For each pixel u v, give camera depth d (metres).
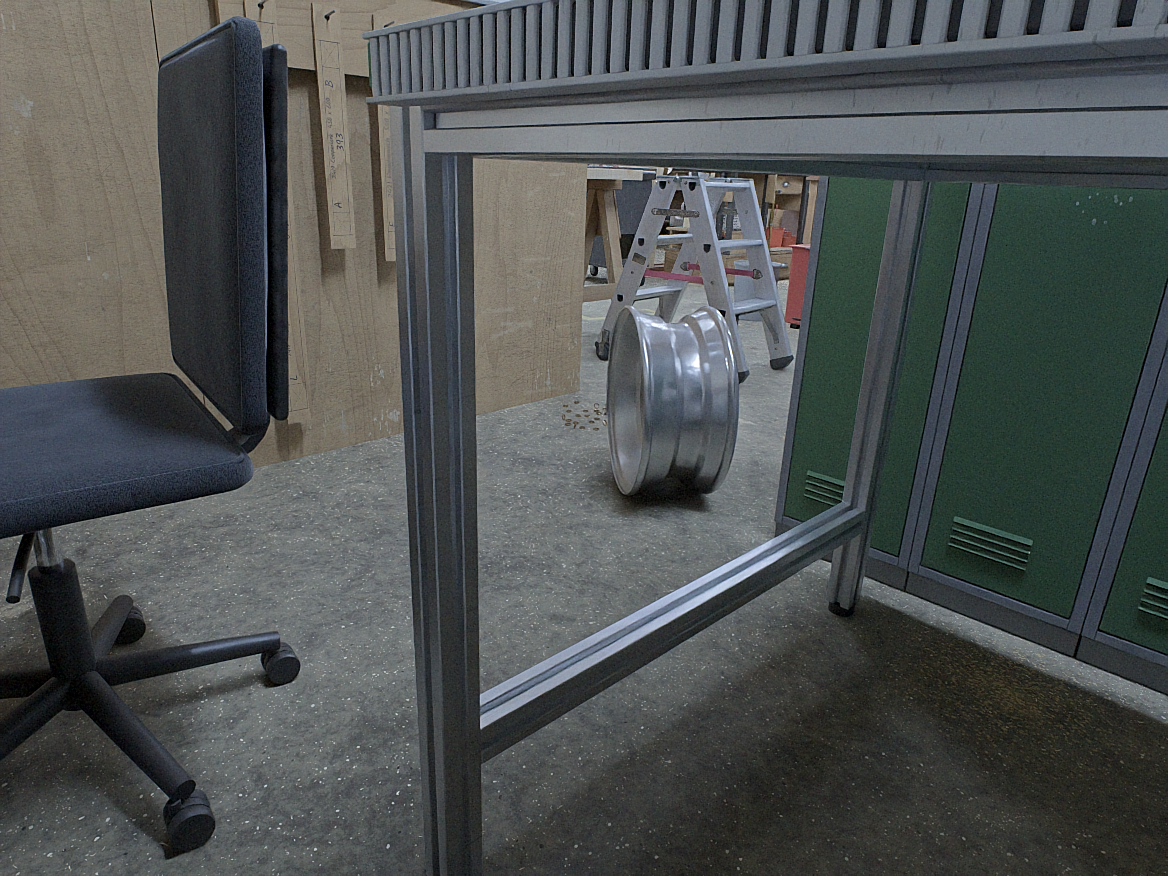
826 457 1.540
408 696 1.145
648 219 3.013
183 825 0.855
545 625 1.339
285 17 1.715
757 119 0.351
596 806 0.956
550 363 2.661
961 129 0.289
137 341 1.709
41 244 1.534
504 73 0.412
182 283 0.967
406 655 1.242
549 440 2.274
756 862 0.883
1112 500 1.193
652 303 4.838
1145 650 1.204
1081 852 0.908
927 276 1.322
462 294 0.606
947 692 1.194
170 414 0.924
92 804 0.929
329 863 0.863
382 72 0.495
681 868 0.872
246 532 1.639
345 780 0.982
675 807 0.958
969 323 1.290
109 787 0.955
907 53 0.260
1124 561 1.199
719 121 0.366
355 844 0.889
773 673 1.228
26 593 1.377
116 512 0.756
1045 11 0.230
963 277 1.280
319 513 1.742
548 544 1.633
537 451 2.180
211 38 0.786
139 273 1.676
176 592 1.400
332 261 1.991
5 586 1.397
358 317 2.087
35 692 0.948
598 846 0.898
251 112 0.741
